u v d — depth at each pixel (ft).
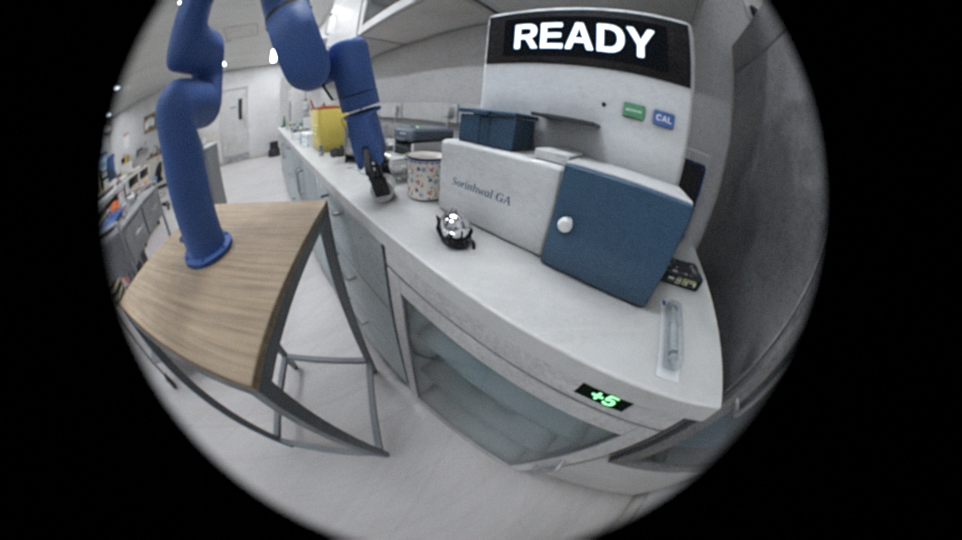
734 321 0.427
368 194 1.603
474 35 2.686
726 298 0.611
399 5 2.042
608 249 0.762
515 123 1.032
